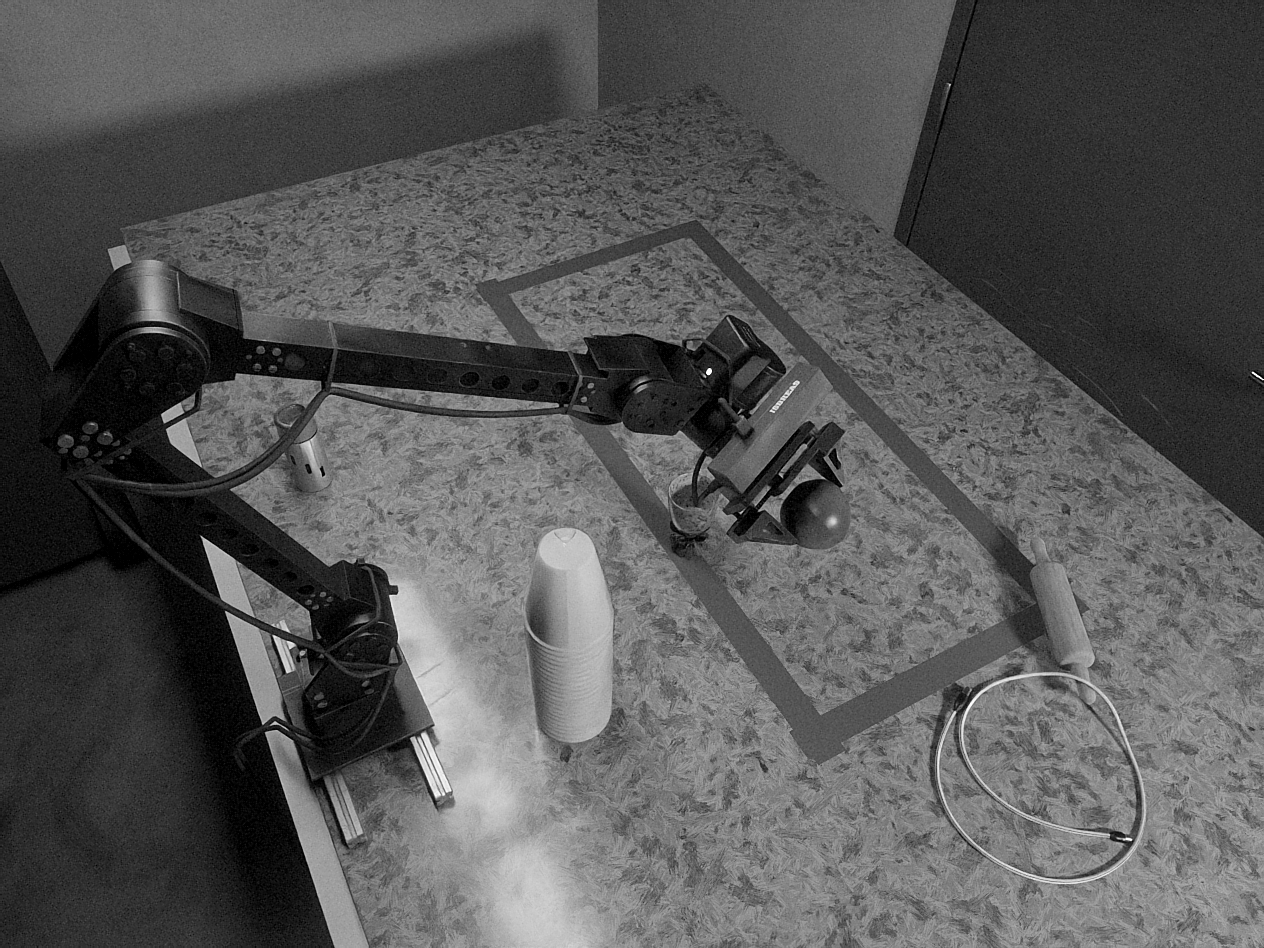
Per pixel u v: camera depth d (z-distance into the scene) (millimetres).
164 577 2328
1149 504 1327
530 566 1238
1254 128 1312
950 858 1001
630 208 1781
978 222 1815
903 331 1562
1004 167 1715
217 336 664
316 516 1285
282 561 851
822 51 2032
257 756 2030
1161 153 1444
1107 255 1590
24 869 1868
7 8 2148
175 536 2410
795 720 1101
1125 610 1210
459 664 1141
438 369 787
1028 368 1509
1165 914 968
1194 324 1495
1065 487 1345
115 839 1910
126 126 2433
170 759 2022
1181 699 1129
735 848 1003
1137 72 1432
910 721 1103
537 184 1828
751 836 1012
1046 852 1007
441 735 1081
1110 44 1454
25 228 2481
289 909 1829
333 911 957
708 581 1227
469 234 1717
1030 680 1142
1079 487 1346
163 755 2028
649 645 1163
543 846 1001
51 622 2238
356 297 1593
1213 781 1062
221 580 1218
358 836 985
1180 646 1177
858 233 1742
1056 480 1353
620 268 1659
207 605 2277
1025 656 1163
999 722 1105
